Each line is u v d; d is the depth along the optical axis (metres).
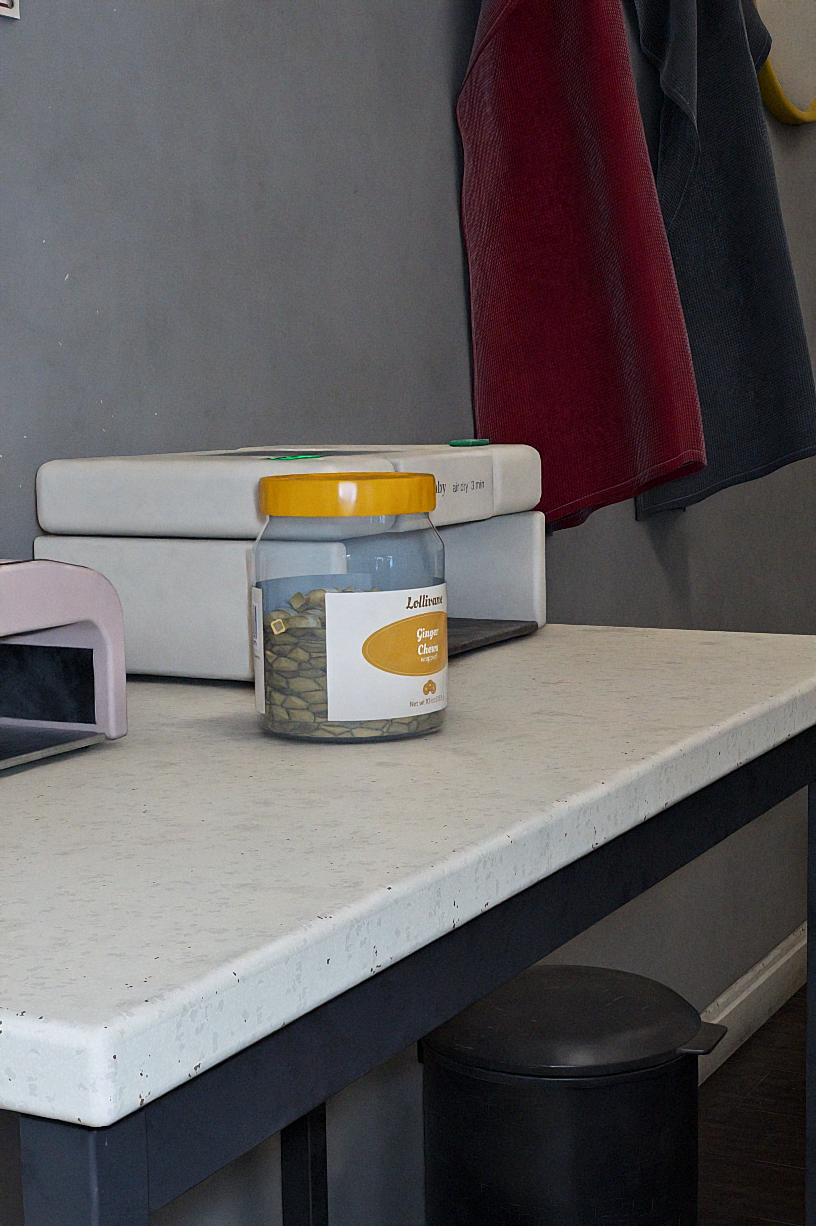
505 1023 1.648
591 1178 1.615
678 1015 1.679
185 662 1.165
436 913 0.714
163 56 1.416
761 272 2.261
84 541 1.191
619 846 0.944
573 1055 1.606
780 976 2.849
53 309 1.315
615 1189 1.621
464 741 0.965
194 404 1.469
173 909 0.661
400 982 0.745
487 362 1.910
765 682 1.138
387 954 0.681
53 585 0.914
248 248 1.527
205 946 0.616
